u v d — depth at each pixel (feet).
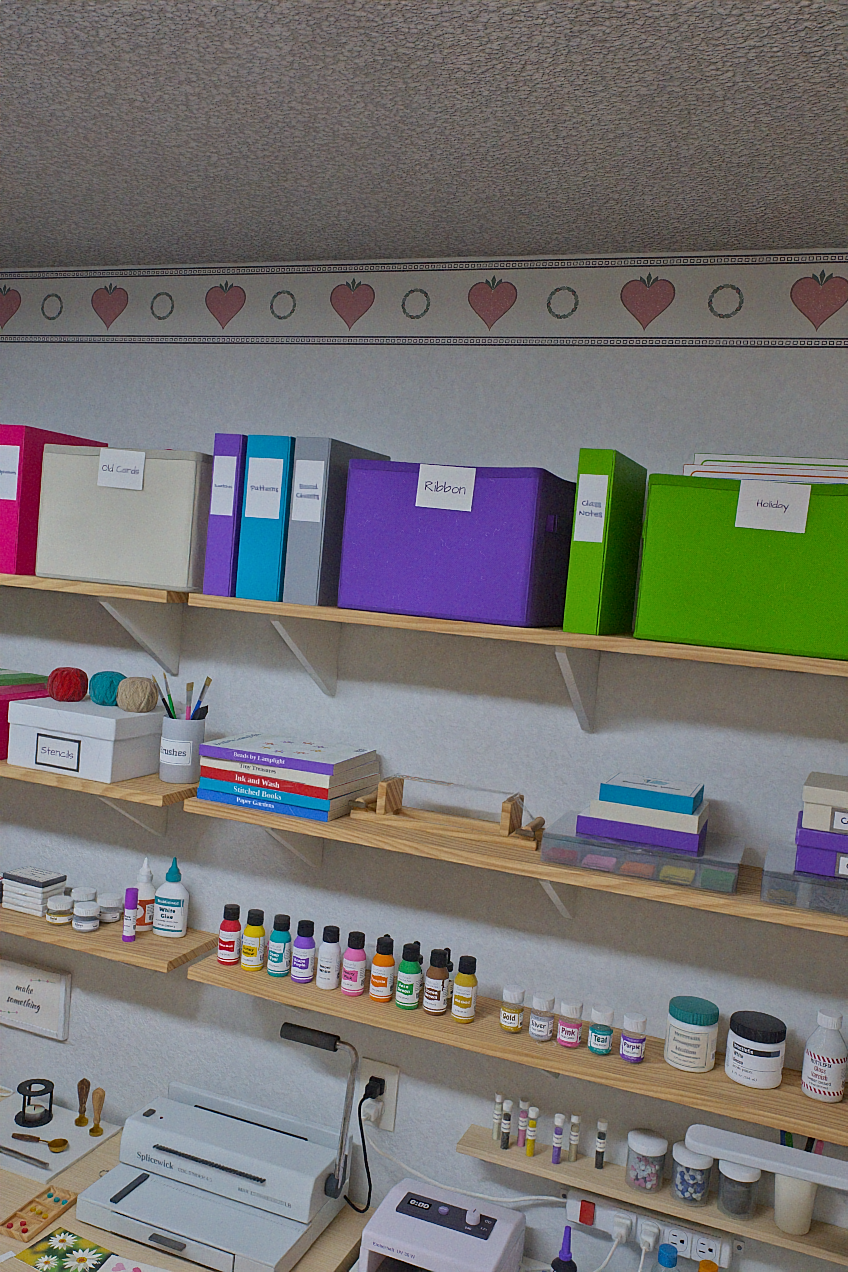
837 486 4.517
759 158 4.260
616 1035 5.611
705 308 5.476
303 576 5.455
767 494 4.617
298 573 5.465
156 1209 5.758
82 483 5.918
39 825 7.078
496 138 4.286
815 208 4.748
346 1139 5.891
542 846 5.469
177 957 6.165
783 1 3.126
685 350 5.520
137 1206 5.770
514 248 5.705
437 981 5.638
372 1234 5.486
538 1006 5.440
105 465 5.852
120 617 6.087
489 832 5.470
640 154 4.322
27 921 6.525
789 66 3.504
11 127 4.614
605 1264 5.368
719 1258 5.450
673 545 4.779
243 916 6.533
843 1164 4.608
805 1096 5.105
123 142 4.675
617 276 5.634
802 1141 5.391
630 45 3.457
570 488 5.410
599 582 4.908
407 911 6.142
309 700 6.341
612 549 5.002
